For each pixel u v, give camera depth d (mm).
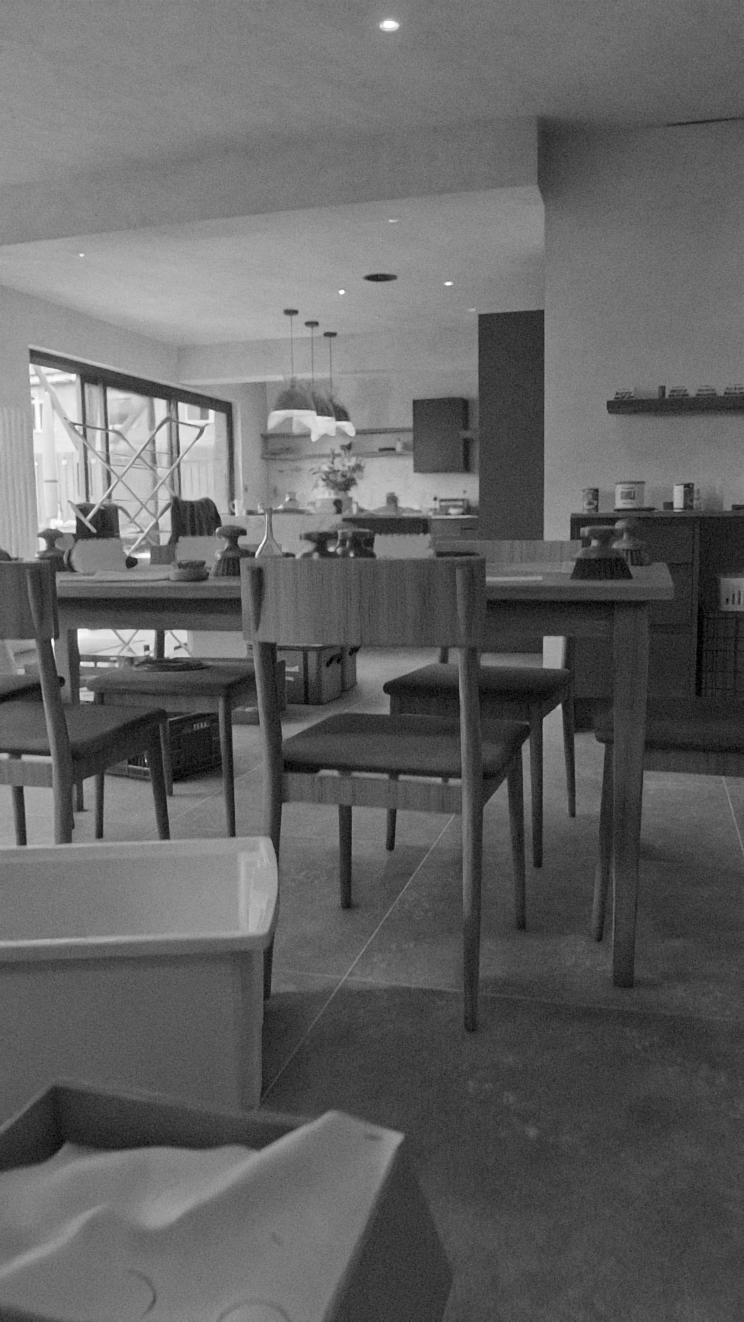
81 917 1747
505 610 1788
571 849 2594
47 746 1922
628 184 4164
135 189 4486
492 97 3795
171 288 6835
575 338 4311
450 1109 1446
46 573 1788
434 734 1886
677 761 1929
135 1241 873
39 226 4644
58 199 4599
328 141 4214
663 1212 1212
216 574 2196
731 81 3648
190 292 6967
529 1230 1187
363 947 2015
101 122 3958
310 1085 1515
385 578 1603
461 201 4209
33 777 1903
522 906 2079
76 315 7476
